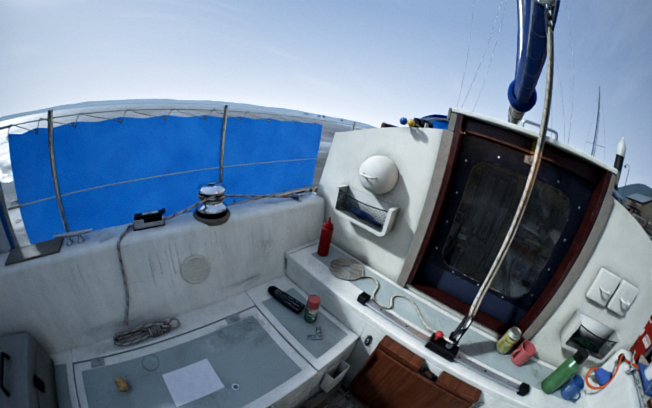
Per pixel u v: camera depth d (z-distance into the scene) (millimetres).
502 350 532
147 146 724
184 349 550
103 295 445
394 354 618
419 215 855
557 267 501
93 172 542
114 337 432
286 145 1405
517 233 628
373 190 908
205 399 411
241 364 573
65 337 283
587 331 292
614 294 254
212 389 451
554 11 337
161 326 587
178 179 904
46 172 360
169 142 806
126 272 523
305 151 1568
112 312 465
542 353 456
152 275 598
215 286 798
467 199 765
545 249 544
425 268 919
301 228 1116
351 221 1008
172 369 461
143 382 366
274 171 1396
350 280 933
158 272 615
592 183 402
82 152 484
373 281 947
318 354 678
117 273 496
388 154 916
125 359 403
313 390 723
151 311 590
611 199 297
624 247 250
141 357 443
